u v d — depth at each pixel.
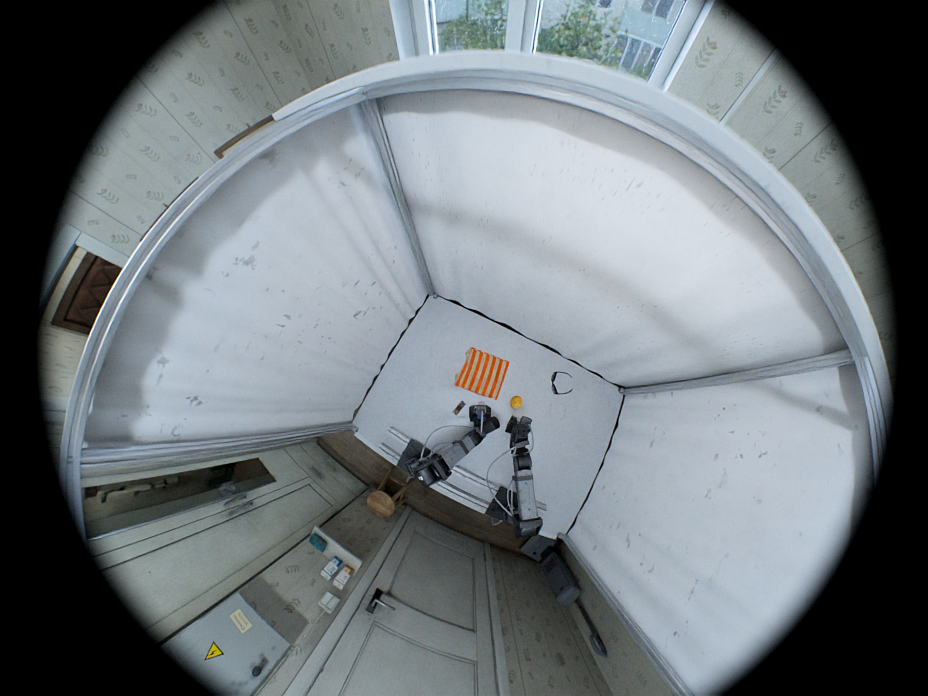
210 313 0.208
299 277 0.393
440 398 1.006
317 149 0.241
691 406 0.506
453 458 0.587
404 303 0.984
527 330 1.028
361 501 1.184
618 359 0.760
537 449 0.911
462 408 0.988
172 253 0.110
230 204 0.165
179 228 0.105
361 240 0.528
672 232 0.246
